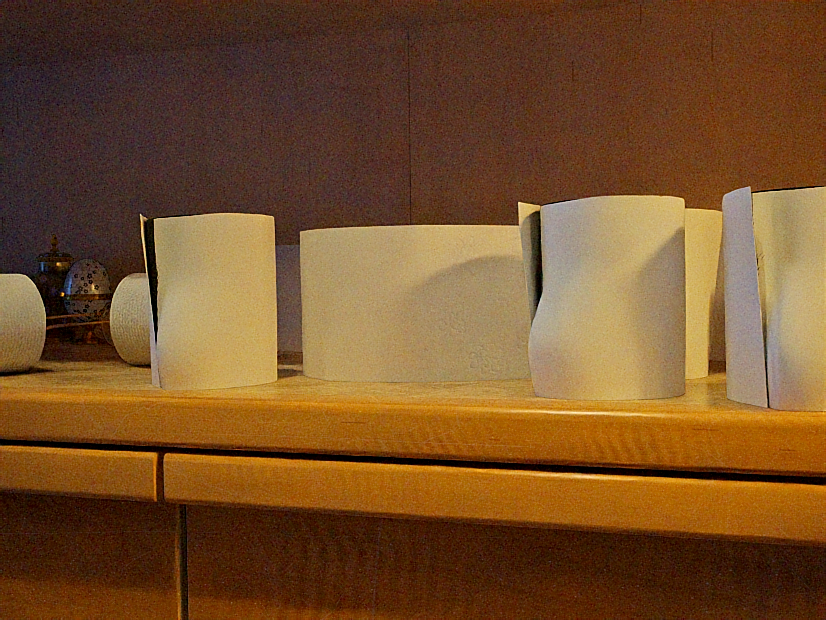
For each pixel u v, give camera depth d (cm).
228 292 54.5
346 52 95.7
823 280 42.0
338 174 96.5
